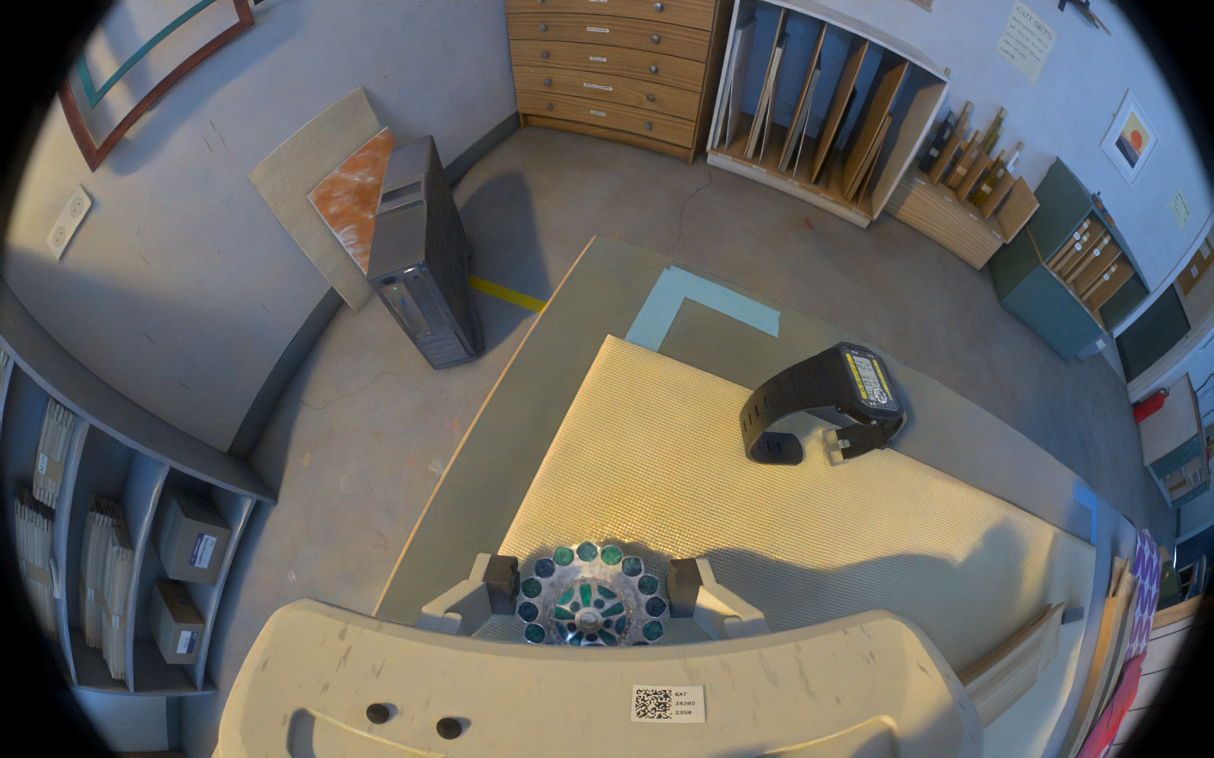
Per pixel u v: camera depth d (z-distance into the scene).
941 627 0.128
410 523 0.975
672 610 0.124
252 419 1.009
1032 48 0.509
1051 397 1.200
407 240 0.809
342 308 1.298
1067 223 0.847
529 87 1.580
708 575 0.125
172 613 0.483
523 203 1.542
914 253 1.537
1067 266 0.991
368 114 0.975
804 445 0.175
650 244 1.441
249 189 0.716
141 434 0.443
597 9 1.116
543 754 0.055
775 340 0.202
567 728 0.062
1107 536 0.126
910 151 1.120
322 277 1.165
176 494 0.627
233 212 0.696
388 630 0.080
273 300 0.981
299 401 1.121
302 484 0.993
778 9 1.207
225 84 0.439
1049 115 0.713
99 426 0.278
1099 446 1.054
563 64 1.412
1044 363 1.295
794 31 1.289
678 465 0.170
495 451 0.173
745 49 1.299
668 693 0.072
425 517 0.157
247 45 0.420
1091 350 1.196
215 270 0.710
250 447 1.019
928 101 0.945
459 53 1.199
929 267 1.503
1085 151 0.647
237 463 0.926
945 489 0.163
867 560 0.149
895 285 1.423
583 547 0.145
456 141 1.508
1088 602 0.103
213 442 0.847
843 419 0.183
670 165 1.690
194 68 0.306
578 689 0.073
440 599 0.104
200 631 0.573
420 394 1.150
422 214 0.850
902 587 0.141
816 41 1.196
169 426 0.631
